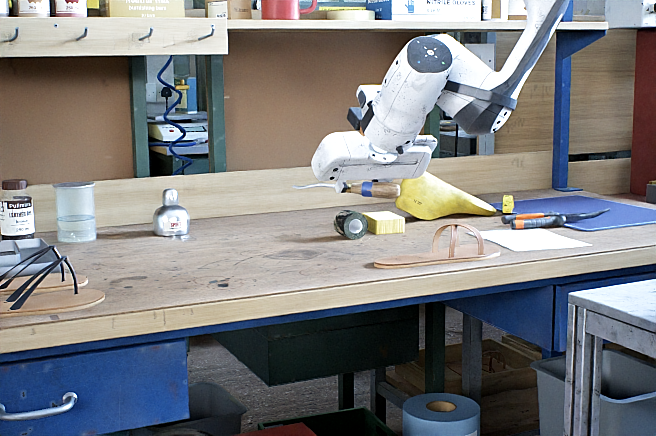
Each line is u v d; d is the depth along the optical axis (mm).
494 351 3072
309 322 2342
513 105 1392
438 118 2321
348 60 2224
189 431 2035
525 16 2165
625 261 1678
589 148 2580
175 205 1858
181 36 1735
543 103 2489
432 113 2311
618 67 2580
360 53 2235
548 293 1696
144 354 1352
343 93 2232
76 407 1321
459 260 1577
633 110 2478
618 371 2190
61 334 1262
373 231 1849
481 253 1598
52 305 1302
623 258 1675
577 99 2536
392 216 1865
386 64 2269
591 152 2585
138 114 1999
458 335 4129
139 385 1356
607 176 2560
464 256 1587
